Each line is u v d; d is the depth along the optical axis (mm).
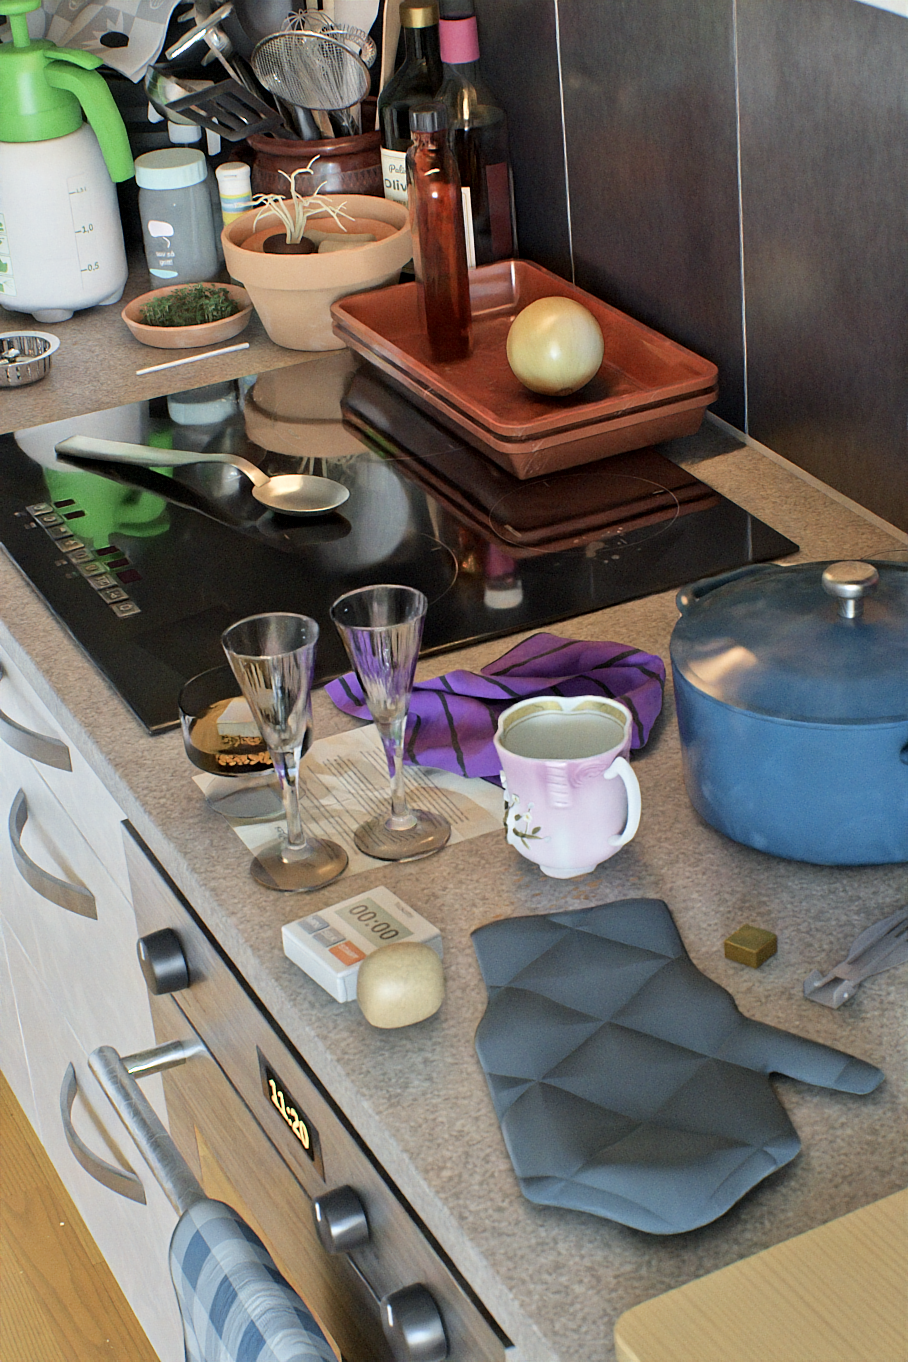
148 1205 2173
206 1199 1617
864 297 1920
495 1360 1313
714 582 1710
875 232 1882
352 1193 1469
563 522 2017
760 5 1943
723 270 2104
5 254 2494
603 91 2212
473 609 1897
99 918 2041
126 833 1767
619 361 2240
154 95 2458
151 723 1783
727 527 1986
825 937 1505
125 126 2619
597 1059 1404
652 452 2122
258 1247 1584
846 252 1926
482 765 1682
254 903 1584
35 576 2006
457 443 2170
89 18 2665
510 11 2336
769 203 2009
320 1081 1500
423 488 2095
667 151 2137
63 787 2033
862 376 1952
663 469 2091
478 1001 1476
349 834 1646
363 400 2271
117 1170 2186
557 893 1568
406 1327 1375
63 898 2059
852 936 1504
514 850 1614
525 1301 1255
